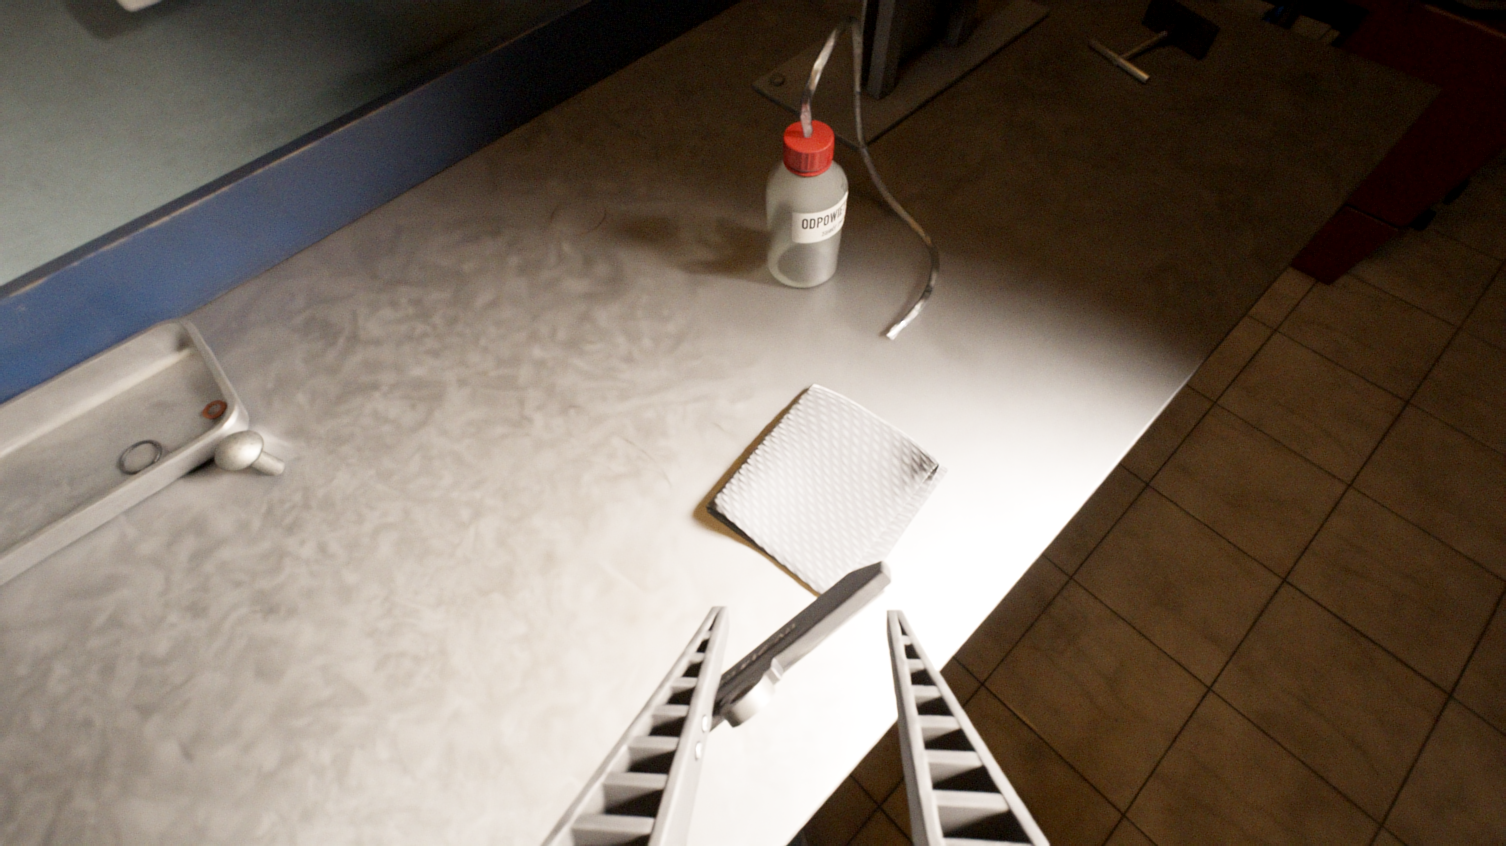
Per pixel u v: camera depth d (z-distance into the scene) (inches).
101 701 15.14
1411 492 51.46
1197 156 22.31
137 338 19.08
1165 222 20.89
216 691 15.12
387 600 15.99
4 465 18.38
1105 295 19.56
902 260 20.61
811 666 14.77
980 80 24.94
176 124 18.59
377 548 16.68
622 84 25.89
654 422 18.13
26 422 18.58
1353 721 43.83
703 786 13.68
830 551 15.88
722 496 16.23
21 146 16.70
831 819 42.46
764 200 22.23
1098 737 44.04
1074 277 19.95
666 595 15.74
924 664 4.98
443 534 16.78
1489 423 54.04
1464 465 52.35
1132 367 18.26
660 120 24.64
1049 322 19.16
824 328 19.44
